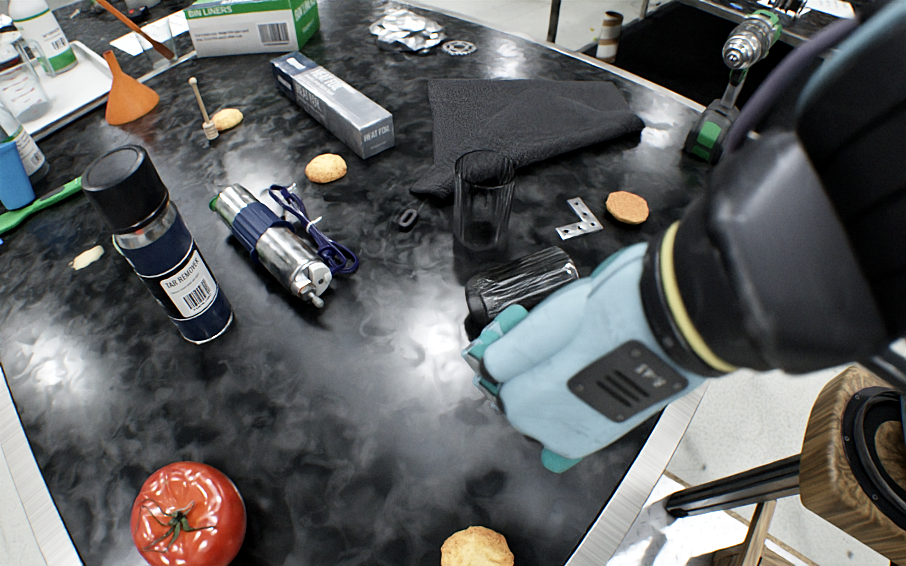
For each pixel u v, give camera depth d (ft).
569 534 1.134
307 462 1.265
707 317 0.403
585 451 0.671
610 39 6.036
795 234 0.338
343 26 3.190
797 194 0.337
